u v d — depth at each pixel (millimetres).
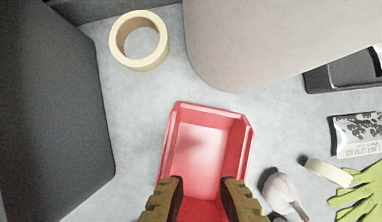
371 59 212
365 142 189
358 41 58
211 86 215
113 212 214
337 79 212
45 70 130
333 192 208
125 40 226
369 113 201
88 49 205
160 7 227
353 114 212
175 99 220
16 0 108
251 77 129
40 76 123
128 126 220
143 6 220
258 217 67
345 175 156
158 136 218
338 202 201
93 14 214
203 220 163
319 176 209
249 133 149
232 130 197
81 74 181
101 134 198
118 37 206
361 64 212
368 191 198
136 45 225
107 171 193
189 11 108
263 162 213
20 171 93
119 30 204
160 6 227
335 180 158
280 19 58
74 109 158
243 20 69
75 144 150
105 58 225
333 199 202
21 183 92
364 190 199
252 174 212
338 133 199
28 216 91
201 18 95
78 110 164
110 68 224
